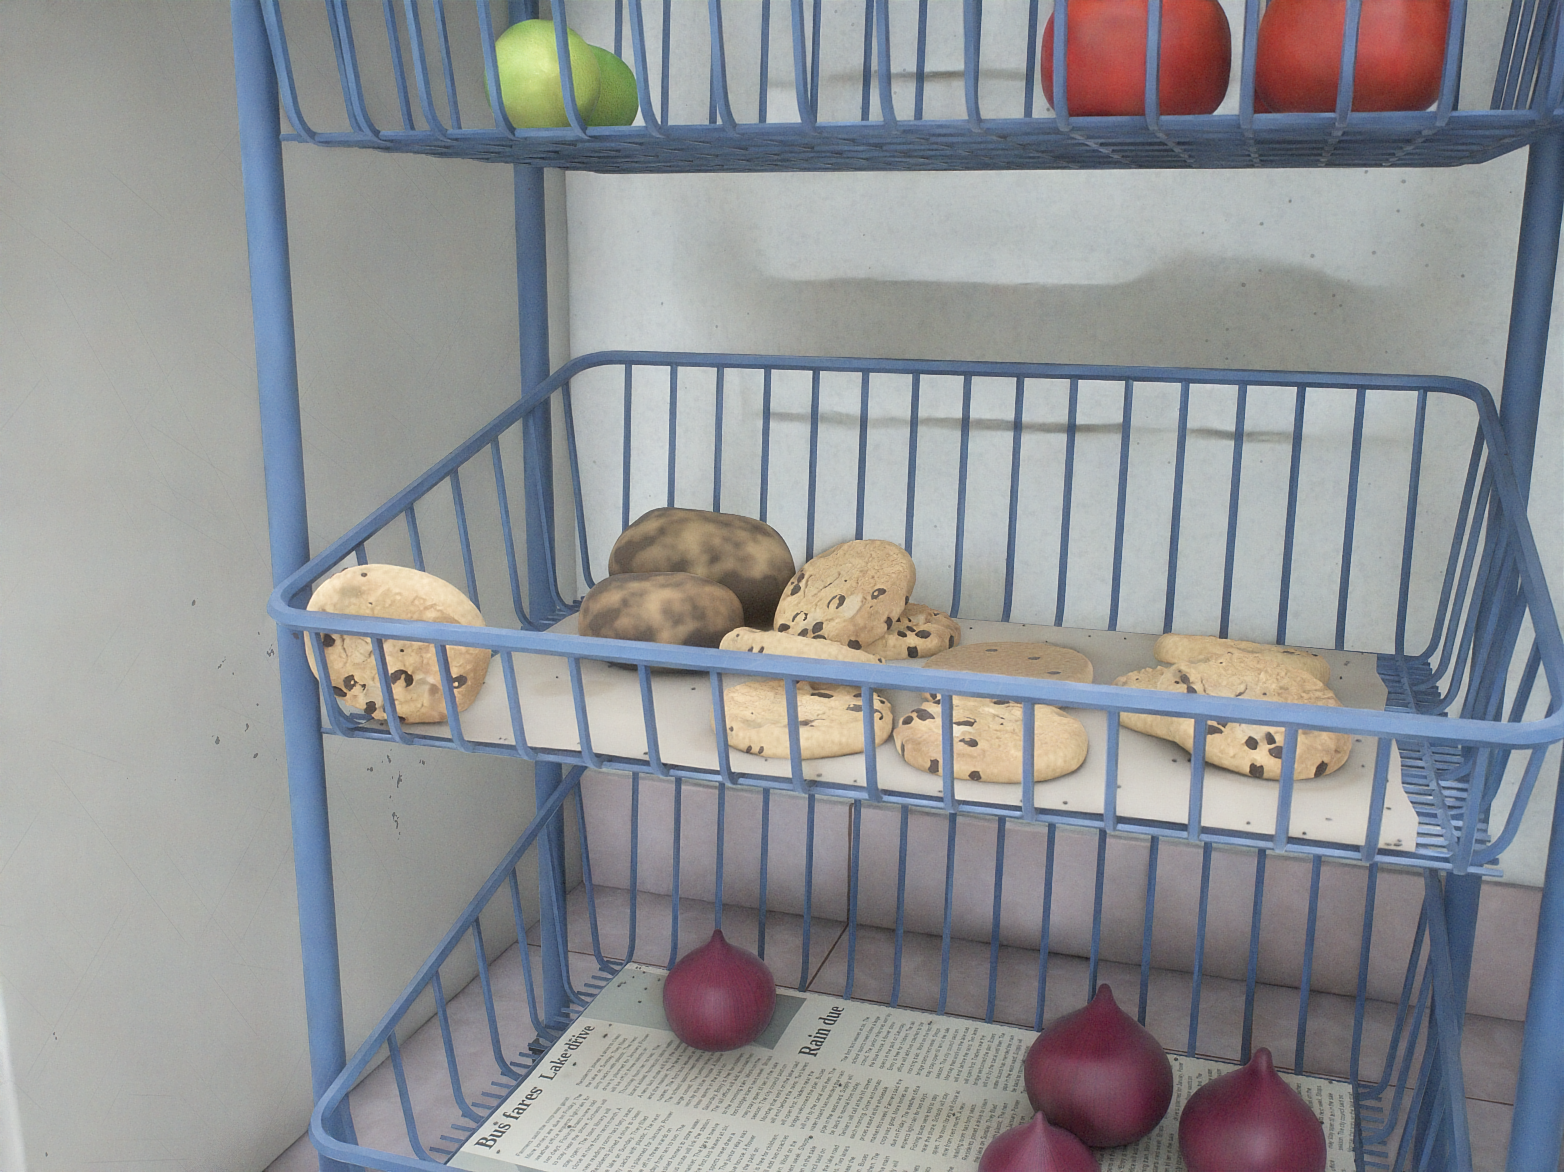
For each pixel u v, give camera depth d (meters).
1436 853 0.481
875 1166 0.692
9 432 0.638
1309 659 0.621
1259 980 1.073
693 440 1.129
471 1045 0.987
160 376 0.723
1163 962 1.093
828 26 1.030
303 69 0.809
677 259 1.102
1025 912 1.118
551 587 0.789
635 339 1.126
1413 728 0.443
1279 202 0.965
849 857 1.154
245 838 0.812
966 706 0.588
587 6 1.081
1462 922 0.702
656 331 1.120
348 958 0.917
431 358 0.955
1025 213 1.016
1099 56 0.505
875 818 1.140
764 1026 0.786
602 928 1.156
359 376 0.881
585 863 0.867
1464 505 0.677
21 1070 0.671
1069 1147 0.633
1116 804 0.518
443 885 1.021
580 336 1.140
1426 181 0.935
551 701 0.631
